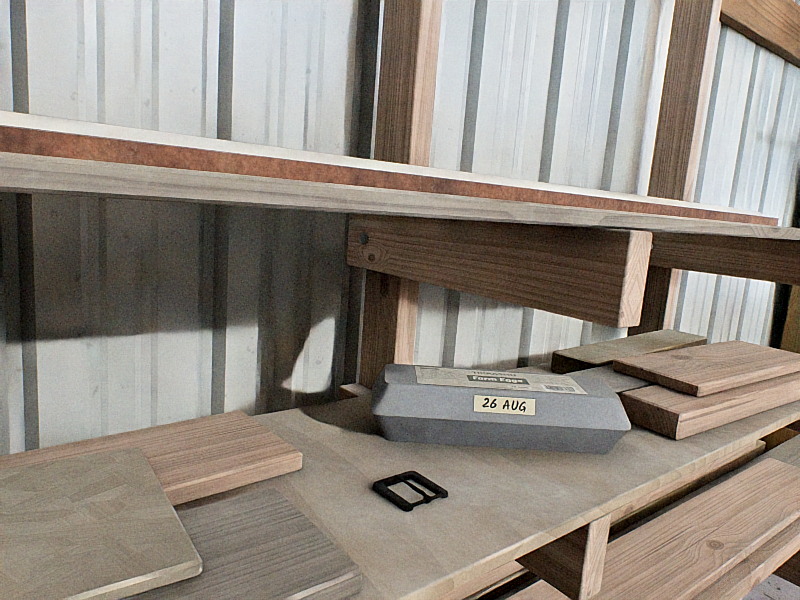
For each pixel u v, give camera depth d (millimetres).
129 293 723
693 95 1266
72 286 682
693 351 1002
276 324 859
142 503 440
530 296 594
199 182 295
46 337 674
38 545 380
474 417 649
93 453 540
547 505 546
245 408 851
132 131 517
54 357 683
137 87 688
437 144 990
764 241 1135
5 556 367
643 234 515
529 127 1127
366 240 817
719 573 908
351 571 397
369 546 459
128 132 514
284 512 464
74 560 368
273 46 784
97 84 663
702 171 1607
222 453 560
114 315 716
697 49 1255
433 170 743
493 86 1047
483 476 595
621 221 539
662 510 1115
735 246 1177
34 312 663
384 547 460
